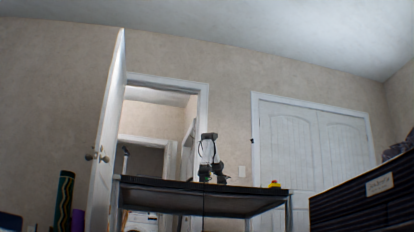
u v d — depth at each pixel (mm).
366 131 3927
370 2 3028
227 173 3211
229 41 3819
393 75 4202
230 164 3258
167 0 3215
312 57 4019
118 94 2868
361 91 4203
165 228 4196
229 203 2437
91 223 1974
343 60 4024
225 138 3362
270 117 3625
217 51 3798
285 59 4035
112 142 2783
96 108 3124
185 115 5268
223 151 3297
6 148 2694
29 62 3114
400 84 4039
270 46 3871
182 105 5313
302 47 3848
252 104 3597
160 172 5854
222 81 3640
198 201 2396
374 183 1538
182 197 2286
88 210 1964
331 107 3902
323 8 3206
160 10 3352
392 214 1350
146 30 3654
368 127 3952
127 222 4601
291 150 3519
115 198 1879
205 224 2944
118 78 2752
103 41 3458
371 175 1580
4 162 2636
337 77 4171
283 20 3436
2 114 2809
